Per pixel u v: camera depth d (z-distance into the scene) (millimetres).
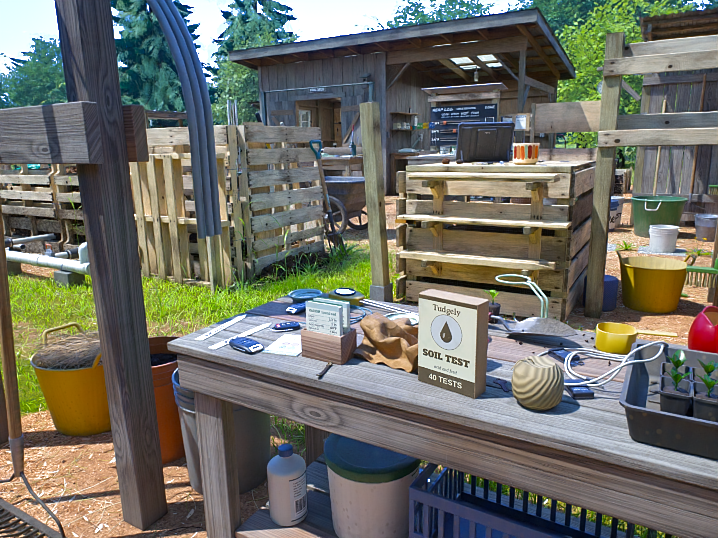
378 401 948
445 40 9932
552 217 3023
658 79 6281
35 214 5534
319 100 14127
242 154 4118
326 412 1025
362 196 6284
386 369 1049
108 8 1264
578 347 1141
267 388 1093
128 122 1325
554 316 3129
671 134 2832
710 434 718
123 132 1329
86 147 1223
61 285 4065
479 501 1347
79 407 1962
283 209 4636
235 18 31651
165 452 1814
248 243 4272
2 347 1327
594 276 3189
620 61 2883
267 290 3998
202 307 3570
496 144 3752
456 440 891
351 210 6270
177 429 1823
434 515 1228
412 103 11865
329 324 1079
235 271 4235
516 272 3192
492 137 3711
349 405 993
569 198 2974
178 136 4256
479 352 908
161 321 3331
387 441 964
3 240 1298
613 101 2955
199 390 1205
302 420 1061
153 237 4391
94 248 1352
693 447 737
